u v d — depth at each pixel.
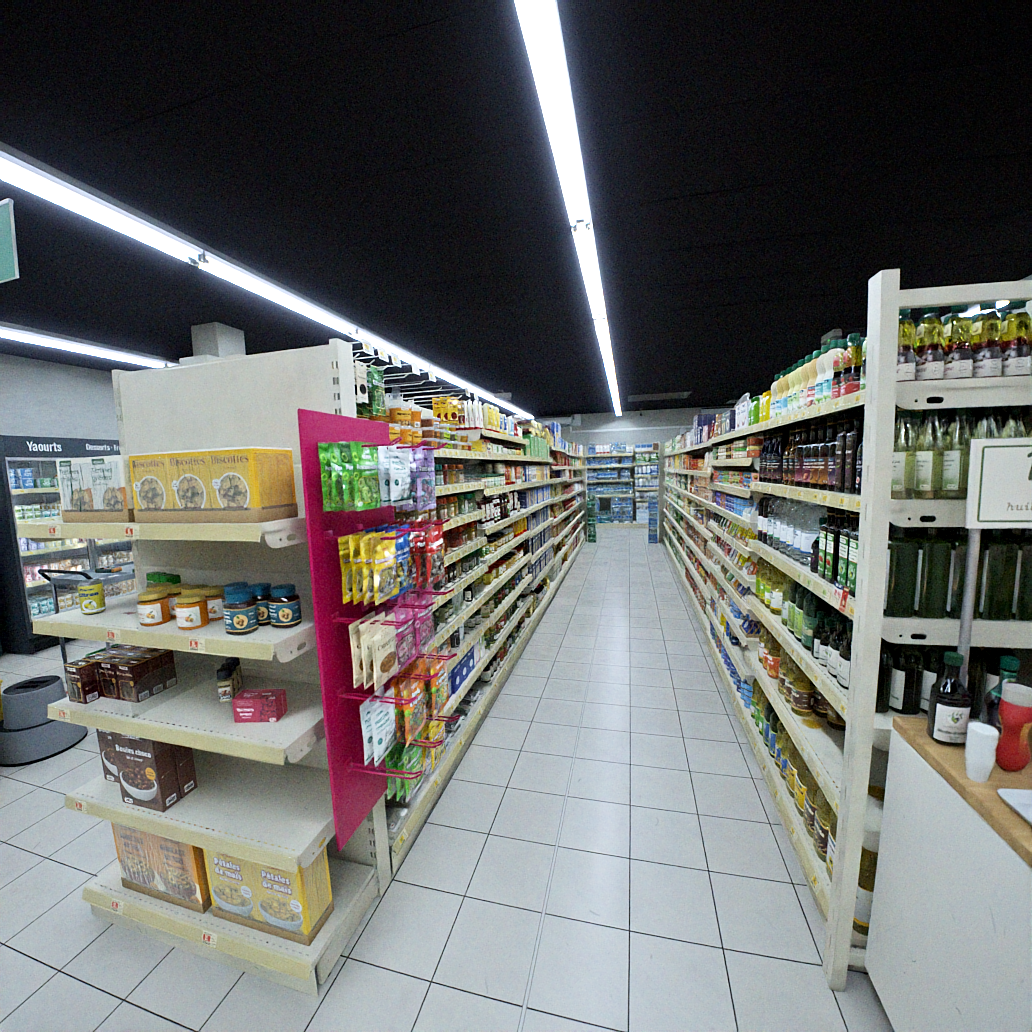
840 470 1.439
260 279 2.892
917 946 1.005
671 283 3.347
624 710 2.870
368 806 1.462
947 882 0.918
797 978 1.297
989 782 0.884
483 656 2.966
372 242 2.607
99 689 1.492
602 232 2.579
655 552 8.012
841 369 1.464
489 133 1.769
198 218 2.260
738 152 1.909
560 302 3.688
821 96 1.595
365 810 1.444
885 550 1.103
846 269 3.125
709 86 1.555
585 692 3.123
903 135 1.788
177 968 1.369
